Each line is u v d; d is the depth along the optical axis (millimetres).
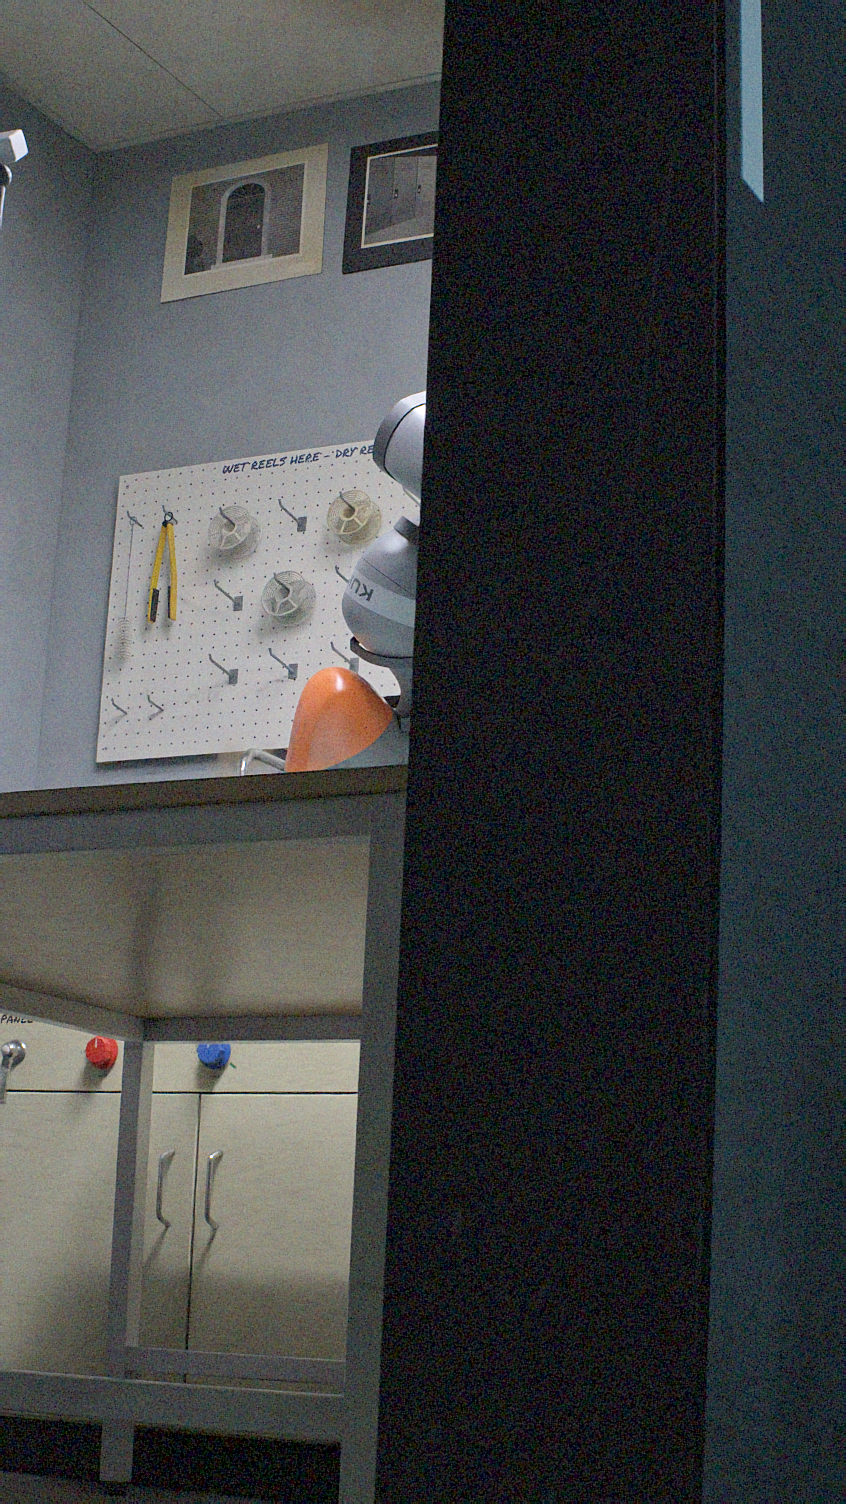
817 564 1041
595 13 995
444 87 1020
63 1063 3669
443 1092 908
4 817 2073
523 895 913
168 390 4665
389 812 1902
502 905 915
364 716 3083
